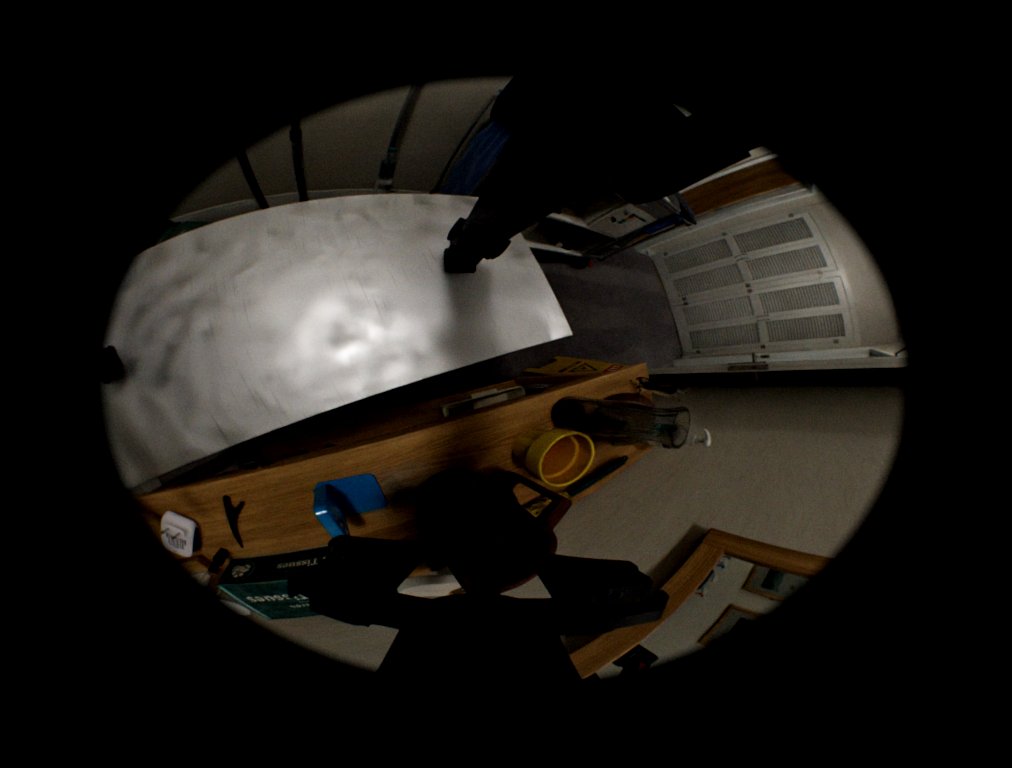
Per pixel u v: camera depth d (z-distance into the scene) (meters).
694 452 0.522
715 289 1.905
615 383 0.489
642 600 0.053
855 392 0.374
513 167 0.075
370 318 0.290
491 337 0.384
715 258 1.727
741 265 1.533
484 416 0.332
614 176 0.072
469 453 0.319
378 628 0.140
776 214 0.898
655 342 2.170
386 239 0.291
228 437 0.189
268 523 0.173
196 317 0.161
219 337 0.184
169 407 0.140
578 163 0.057
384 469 0.261
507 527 0.162
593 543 0.313
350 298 0.274
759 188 0.722
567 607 0.053
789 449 0.349
